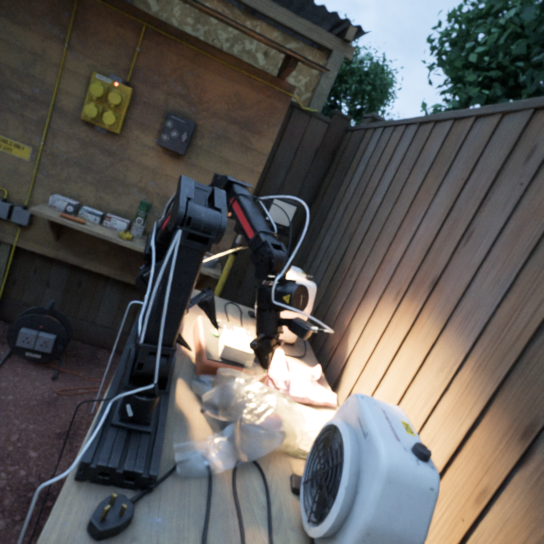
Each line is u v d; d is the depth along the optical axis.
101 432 0.636
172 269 0.617
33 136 1.906
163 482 0.643
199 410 0.852
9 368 1.946
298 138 2.144
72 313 2.311
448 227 1.012
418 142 1.322
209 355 0.960
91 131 1.930
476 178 0.975
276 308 0.823
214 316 0.874
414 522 0.530
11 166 1.938
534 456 0.615
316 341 1.546
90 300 2.296
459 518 0.694
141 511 0.581
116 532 0.530
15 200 1.990
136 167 2.009
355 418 0.658
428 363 0.908
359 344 1.231
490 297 0.800
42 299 2.263
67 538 0.508
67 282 2.243
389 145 1.540
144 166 2.013
